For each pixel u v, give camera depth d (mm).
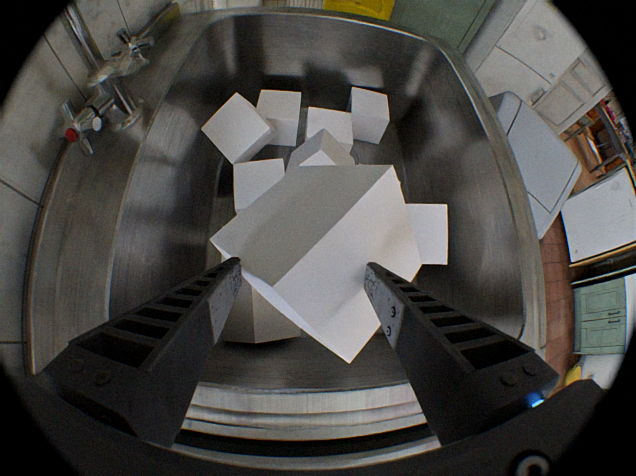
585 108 1105
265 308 332
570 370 976
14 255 112
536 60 720
